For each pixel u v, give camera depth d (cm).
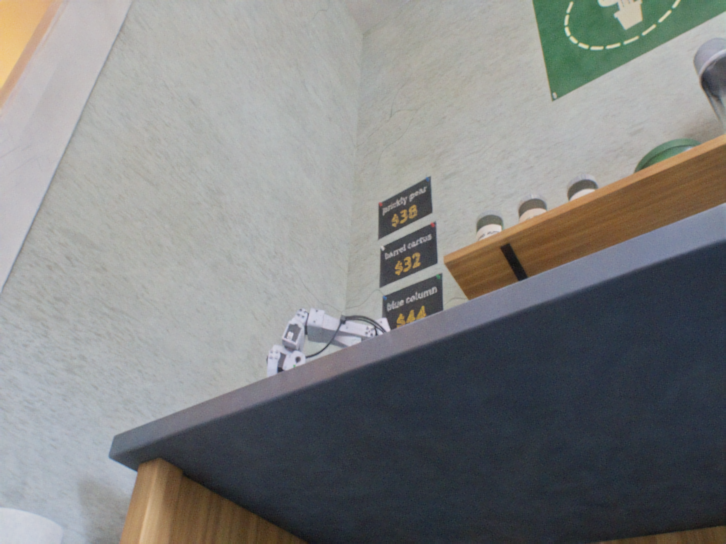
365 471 81.0
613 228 120.7
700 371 56.9
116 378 99.8
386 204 187.4
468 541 101.0
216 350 123.0
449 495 85.6
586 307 50.7
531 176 154.9
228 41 157.9
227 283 131.7
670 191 112.4
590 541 96.8
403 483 83.4
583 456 72.9
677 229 46.5
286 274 153.4
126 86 119.8
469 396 63.6
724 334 52.3
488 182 163.7
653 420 64.8
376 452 76.1
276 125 168.7
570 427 67.4
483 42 195.9
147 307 109.8
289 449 77.2
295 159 173.3
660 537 91.4
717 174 108.7
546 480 79.2
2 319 85.4
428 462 77.3
